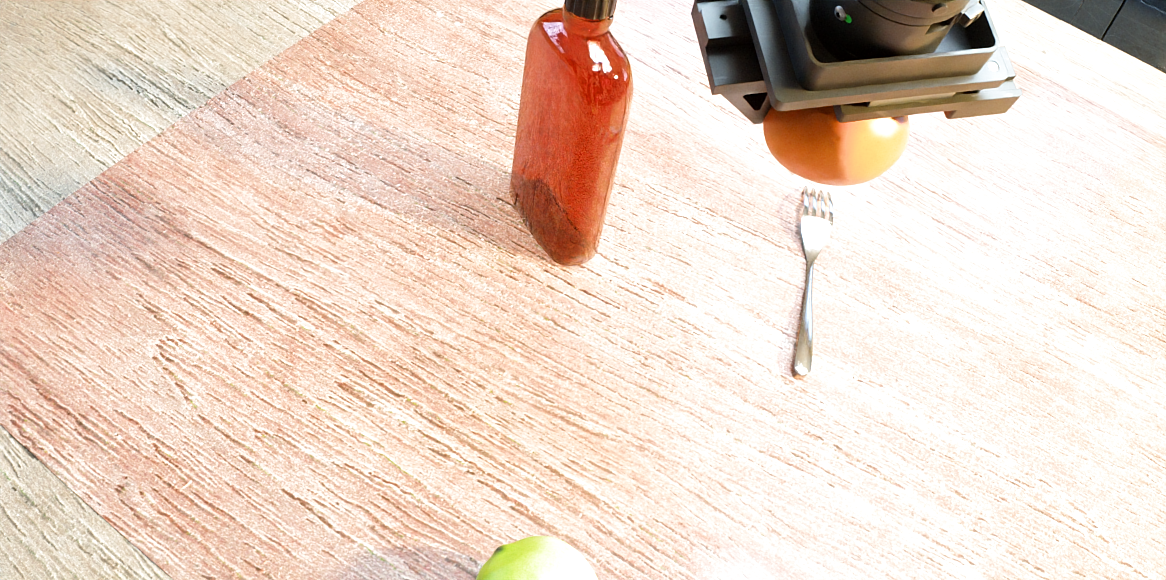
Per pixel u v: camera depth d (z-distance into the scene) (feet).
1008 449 2.130
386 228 2.296
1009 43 3.278
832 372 2.205
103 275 2.087
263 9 2.794
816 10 1.251
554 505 1.893
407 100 2.604
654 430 2.038
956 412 2.179
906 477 2.046
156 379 1.939
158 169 2.317
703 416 2.078
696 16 1.367
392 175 2.412
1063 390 2.268
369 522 1.812
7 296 2.010
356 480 1.865
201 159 2.359
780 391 2.150
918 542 1.945
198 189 2.293
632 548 1.856
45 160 2.288
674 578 1.827
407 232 2.297
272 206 2.291
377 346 2.075
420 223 2.321
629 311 2.237
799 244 2.457
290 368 2.007
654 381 2.120
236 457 1.855
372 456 1.904
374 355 2.059
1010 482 2.072
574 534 1.859
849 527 1.948
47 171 2.266
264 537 1.758
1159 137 3.053
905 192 2.653
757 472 2.006
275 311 2.095
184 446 1.852
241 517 1.776
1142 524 2.043
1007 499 2.042
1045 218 2.677
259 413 1.927
